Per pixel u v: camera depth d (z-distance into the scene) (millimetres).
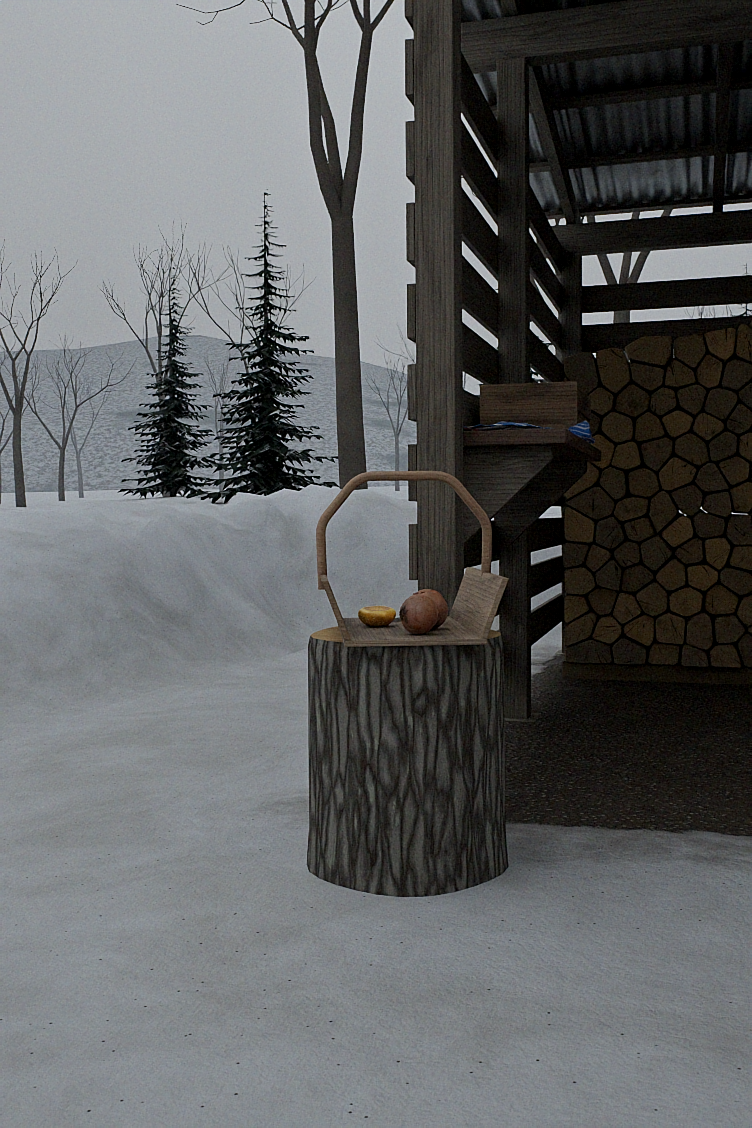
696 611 4409
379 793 2015
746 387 4353
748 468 4357
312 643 2132
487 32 3651
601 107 4534
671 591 4544
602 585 4514
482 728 2075
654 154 4876
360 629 2169
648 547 4471
